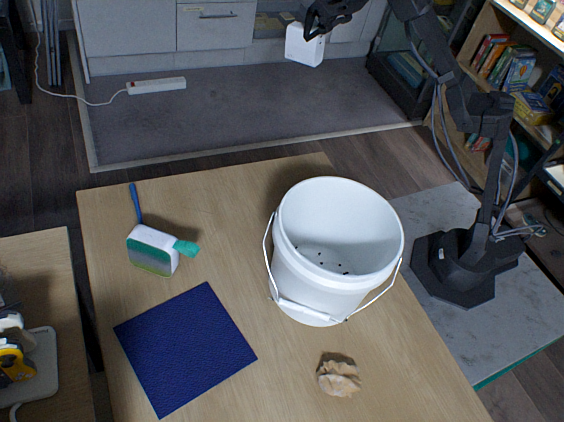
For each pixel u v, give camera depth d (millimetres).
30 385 583
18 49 2344
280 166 1024
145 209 877
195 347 709
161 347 700
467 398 734
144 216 866
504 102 746
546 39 1749
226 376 687
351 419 681
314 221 831
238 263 832
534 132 1887
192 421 641
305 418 671
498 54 2028
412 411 705
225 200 928
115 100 2210
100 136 2028
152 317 729
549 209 1995
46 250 736
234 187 956
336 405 691
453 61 729
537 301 1010
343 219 818
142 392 655
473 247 894
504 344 921
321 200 789
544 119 1921
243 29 2362
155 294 762
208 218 890
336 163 2182
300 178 1009
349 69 2787
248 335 743
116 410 633
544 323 973
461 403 727
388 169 2220
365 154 2265
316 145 2246
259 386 691
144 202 888
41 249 736
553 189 1686
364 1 764
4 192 1735
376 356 757
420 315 825
